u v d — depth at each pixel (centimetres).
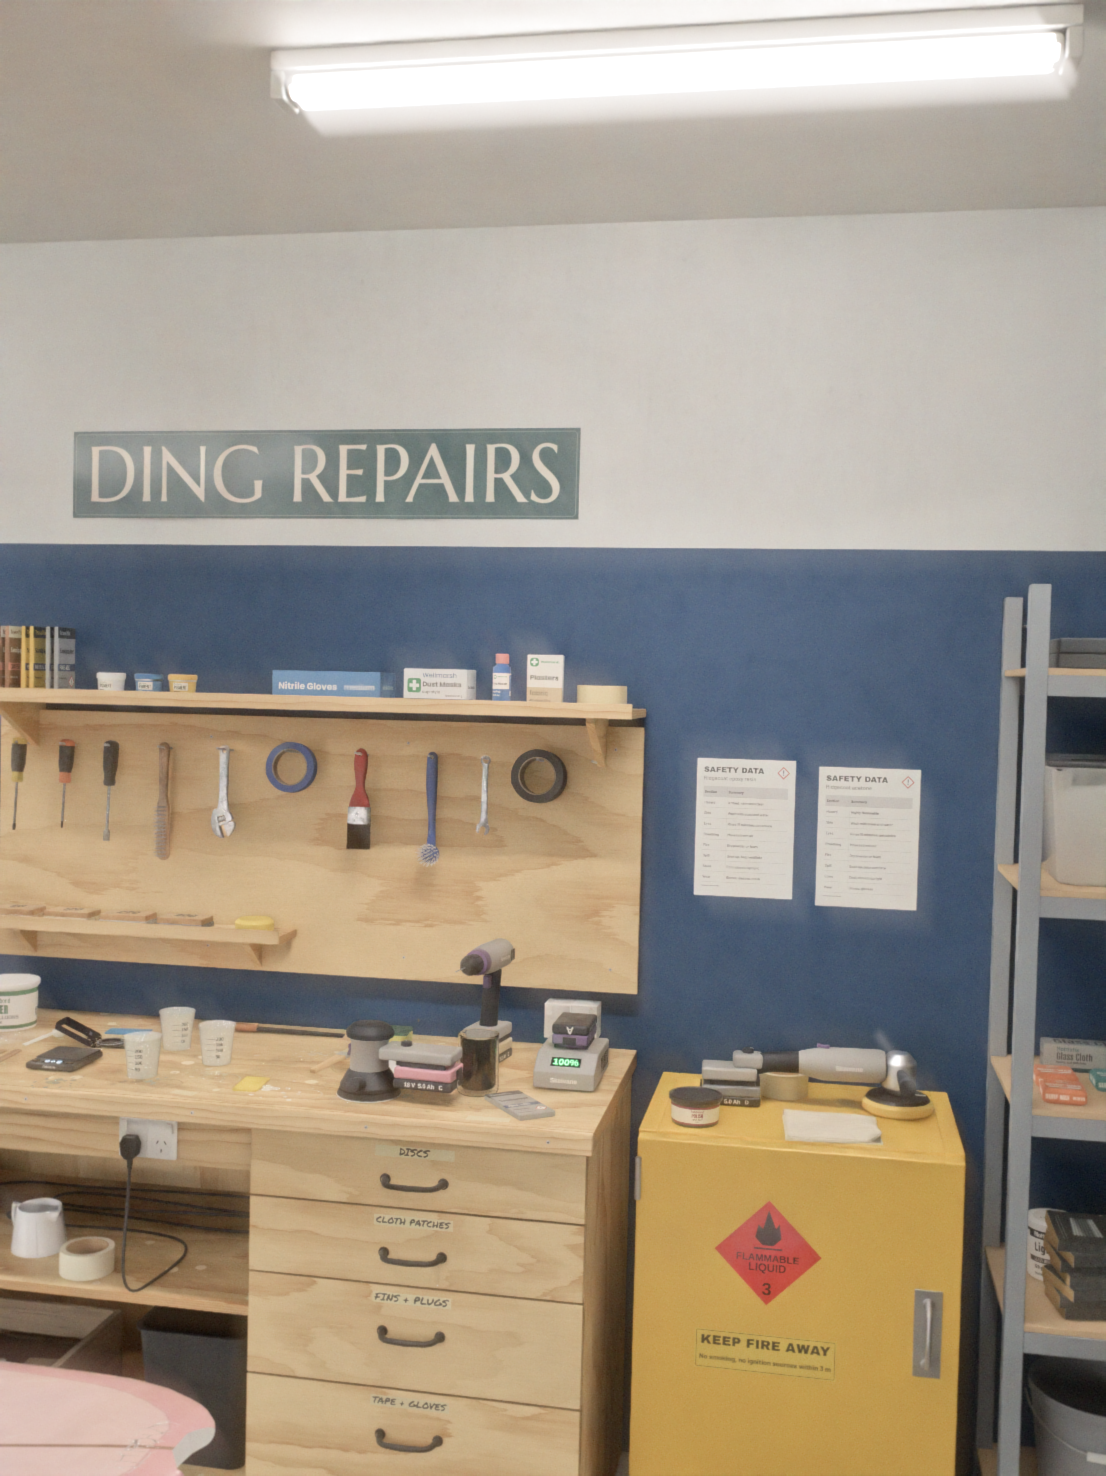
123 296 336.3
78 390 339.1
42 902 341.5
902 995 308.8
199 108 257.0
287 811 329.6
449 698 307.9
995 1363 307.7
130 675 339.0
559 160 278.2
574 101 249.8
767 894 313.2
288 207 310.0
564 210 307.5
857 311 306.1
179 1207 325.7
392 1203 267.3
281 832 330.1
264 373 330.6
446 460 323.3
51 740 339.8
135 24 224.3
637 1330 273.5
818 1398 267.7
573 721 320.0
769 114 253.4
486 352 321.0
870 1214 264.9
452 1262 265.5
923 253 303.3
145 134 270.0
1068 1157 303.6
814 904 311.6
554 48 223.9
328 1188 269.5
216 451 333.1
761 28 218.1
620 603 317.3
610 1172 290.7
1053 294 298.8
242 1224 316.5
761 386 310.3
